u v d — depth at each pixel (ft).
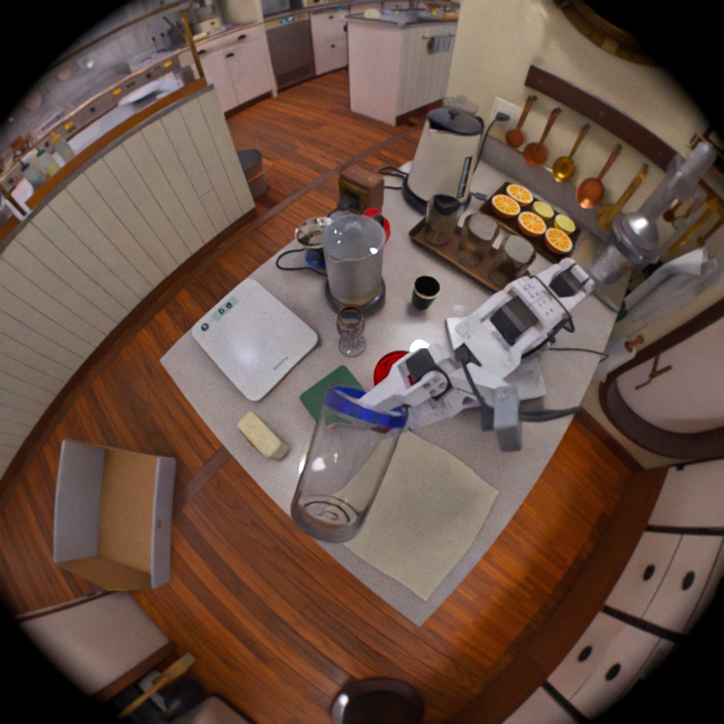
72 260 3.295
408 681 2.961
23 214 2.286
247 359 1.751
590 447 4.106
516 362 0.755
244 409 1.704
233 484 4.083
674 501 2.544
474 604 3.373
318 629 3.317
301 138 7.145
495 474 1.544
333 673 3.041
